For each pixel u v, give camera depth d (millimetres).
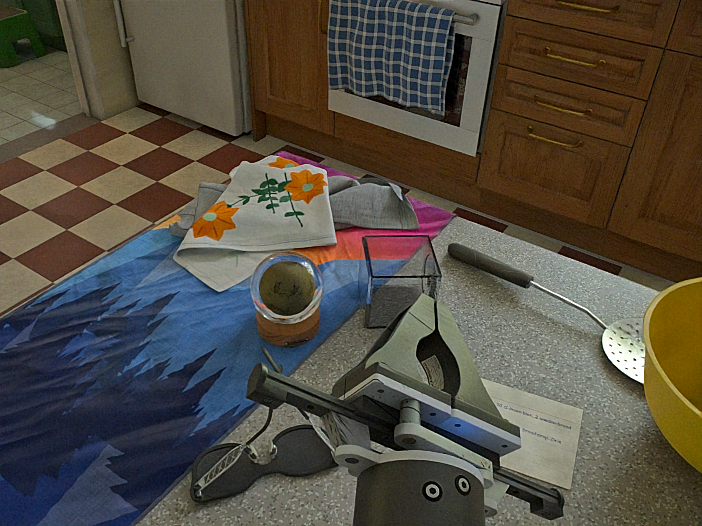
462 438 305
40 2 3343
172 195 2406
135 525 544
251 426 628
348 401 291
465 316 764
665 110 1766
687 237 1906
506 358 711
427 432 275
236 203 893
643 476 598
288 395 272
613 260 2151
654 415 587
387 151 2382
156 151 2668
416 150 2305
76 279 793
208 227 855
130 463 590
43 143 2691
